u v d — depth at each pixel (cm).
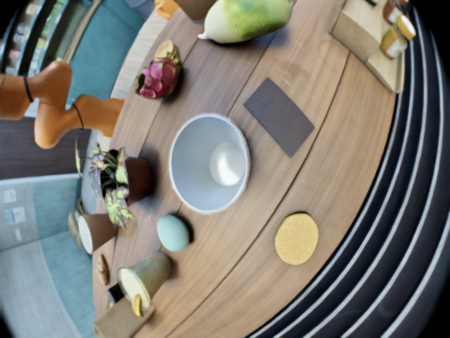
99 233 31.1
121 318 26.7
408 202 12.4
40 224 129.7
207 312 30.9
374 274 15.1
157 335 39.3
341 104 19.7
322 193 22.2
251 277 27.0
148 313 33.6
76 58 84.8
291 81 22.5
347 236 30.5
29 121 73.7
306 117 21.8
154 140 31.9
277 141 23.7
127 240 37.6
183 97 29.1
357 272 20.2
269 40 22.8
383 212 19.7
